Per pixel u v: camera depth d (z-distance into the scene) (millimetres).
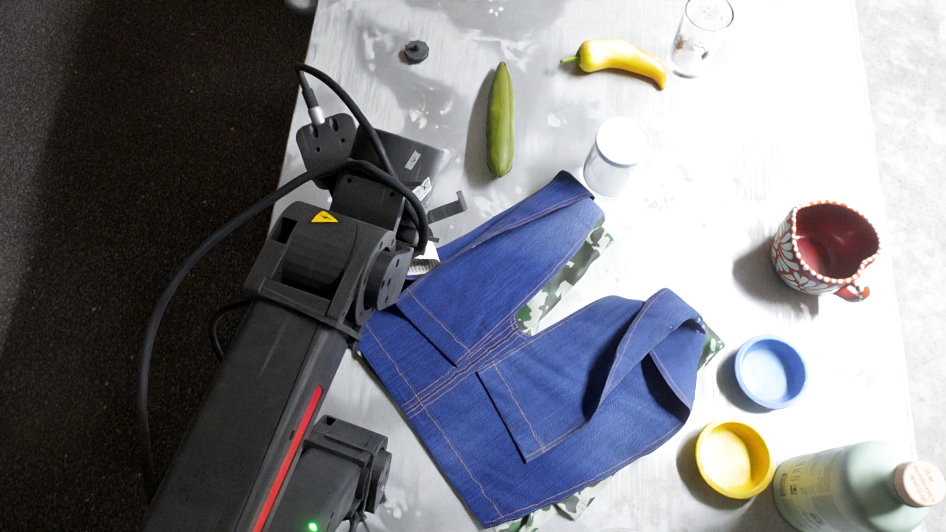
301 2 969
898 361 772
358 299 386
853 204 842
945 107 1954
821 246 815
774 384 760
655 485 723
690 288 802
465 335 766
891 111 1947
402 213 455
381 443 616
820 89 902
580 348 766
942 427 1630
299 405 360
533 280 787
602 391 744
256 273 379
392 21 935
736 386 761
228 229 439
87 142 1891
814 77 909
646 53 884
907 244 1800
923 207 1839
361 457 585
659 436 723
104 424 1619
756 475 722
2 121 1914
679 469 729
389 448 735
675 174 855
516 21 937
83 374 1661
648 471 728
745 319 789
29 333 1696
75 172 1857
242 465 344
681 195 845
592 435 730
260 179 1853
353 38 925
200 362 1674
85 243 1783
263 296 376
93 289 1739
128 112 1926
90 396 1642
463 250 773
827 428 745
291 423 356
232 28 2032
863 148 871
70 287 1740
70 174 1855
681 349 746
